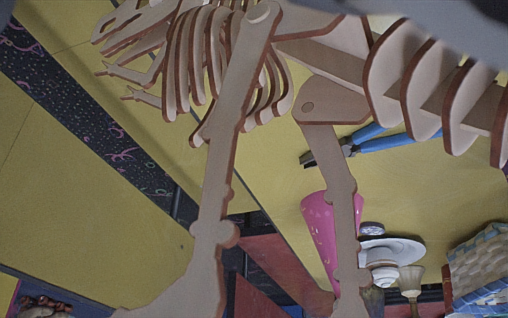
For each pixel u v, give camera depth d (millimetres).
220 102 123
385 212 606
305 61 161
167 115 167
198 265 92
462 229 655
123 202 814
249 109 204
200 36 168
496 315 1143
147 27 241
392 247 728
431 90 121
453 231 663
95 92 797
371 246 725
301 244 726
